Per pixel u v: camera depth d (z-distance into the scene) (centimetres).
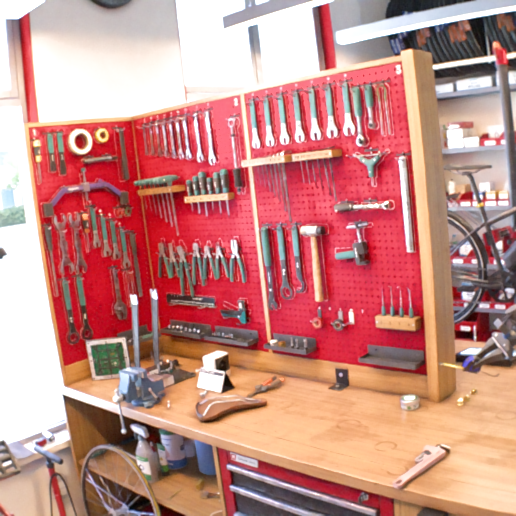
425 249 211.1
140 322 316.8
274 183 254.5
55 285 281.3
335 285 243.3
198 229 290.8
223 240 280.9
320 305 250.3
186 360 307.6
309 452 193.5
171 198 288.7
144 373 248.4
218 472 220.1
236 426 220.7
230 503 219.5
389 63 208.6
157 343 282.7
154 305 279.0
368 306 234.6
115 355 289.7
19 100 290.8
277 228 255.6
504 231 336.6
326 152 226.6
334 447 194.8
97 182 296.0
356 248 229.4
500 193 471.7
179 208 297.2
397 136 212.7
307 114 236.7
